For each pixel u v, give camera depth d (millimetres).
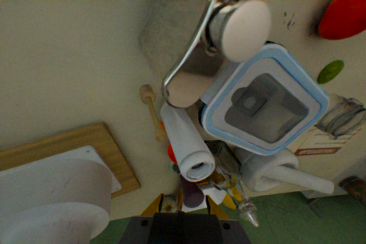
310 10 240
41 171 229
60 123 231
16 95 198
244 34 65
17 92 196
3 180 228
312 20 250
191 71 86
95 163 265
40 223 198
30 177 224
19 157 232
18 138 228
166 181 387
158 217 122
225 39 64
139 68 216
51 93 206
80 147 249
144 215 175
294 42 262
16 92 196
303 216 803
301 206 851
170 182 395
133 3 177
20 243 187
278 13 228
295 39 260
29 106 208
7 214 190
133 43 198
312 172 608
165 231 113
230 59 70
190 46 79
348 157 605
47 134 235
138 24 188
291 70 187
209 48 81
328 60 305
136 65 213
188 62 83
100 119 244
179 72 84
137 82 227
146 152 312
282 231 708
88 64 198
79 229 210
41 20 167
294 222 761
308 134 443
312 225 777
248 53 71
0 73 183
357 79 360
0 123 212
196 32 77
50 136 236
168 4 128
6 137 223
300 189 683
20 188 213
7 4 157
